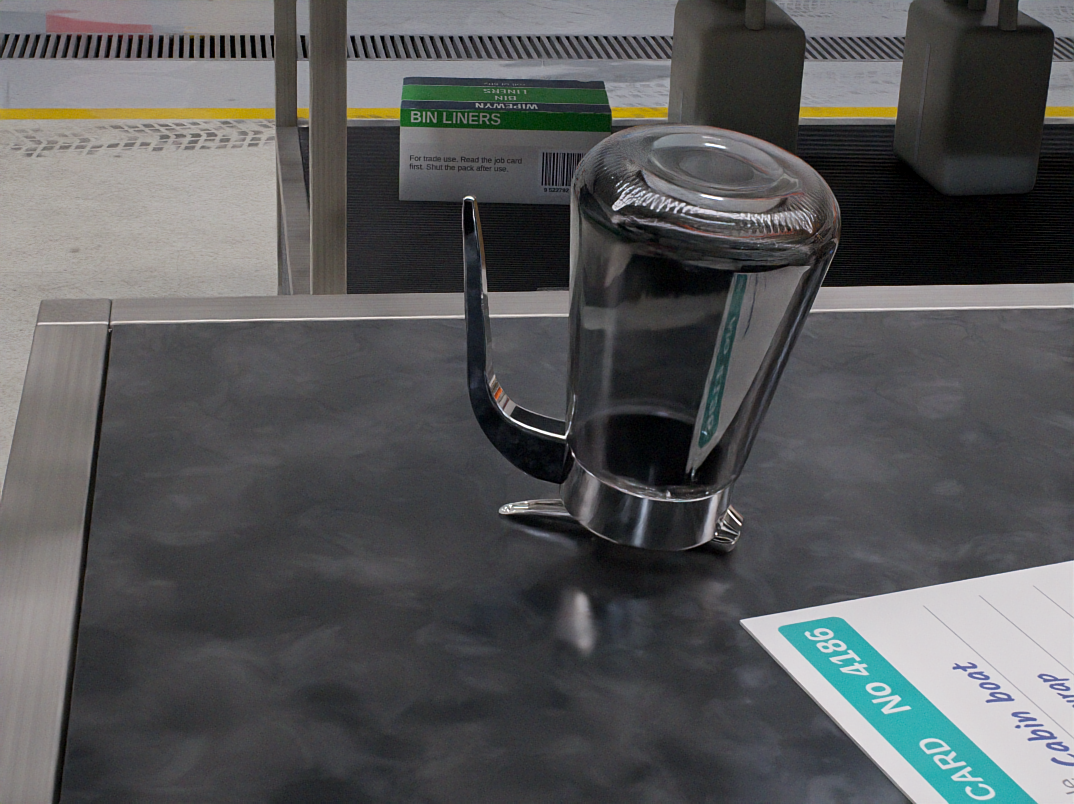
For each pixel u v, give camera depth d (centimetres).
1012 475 75.8
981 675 62.6
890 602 66.5
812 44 471.8
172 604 64.8
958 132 263.8
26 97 407.7
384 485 73.0
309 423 77.5
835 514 72.4
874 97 432.6
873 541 70.6
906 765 58.0
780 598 66.7
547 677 61.7
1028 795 56.9
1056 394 82.9
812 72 449.2
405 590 66.2
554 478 69.6
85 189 357.6
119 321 86.1
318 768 56.9
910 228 256.5
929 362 85.4
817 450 77.1
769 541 70.3
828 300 91.5
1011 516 72.8
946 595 67.1
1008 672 62.8
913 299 92.1
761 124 259.7
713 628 64.8
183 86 419.4
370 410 78.8
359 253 240.4
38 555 67.4
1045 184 275.3
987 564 69.4
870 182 273.0
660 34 475.0
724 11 262.1
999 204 266.8
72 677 62.5
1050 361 86.0
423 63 443.2
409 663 62.2
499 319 87.9
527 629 64.3
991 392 82.8
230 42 459.2
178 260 327.4
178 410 78.1
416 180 257.4
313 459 74.7
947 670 62.8
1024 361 85.9
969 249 250.2
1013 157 266.7
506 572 67.6
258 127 395.3
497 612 65.2
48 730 58.1
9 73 423.1
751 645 63.9
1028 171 268.0
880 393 82.3
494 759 57.7
